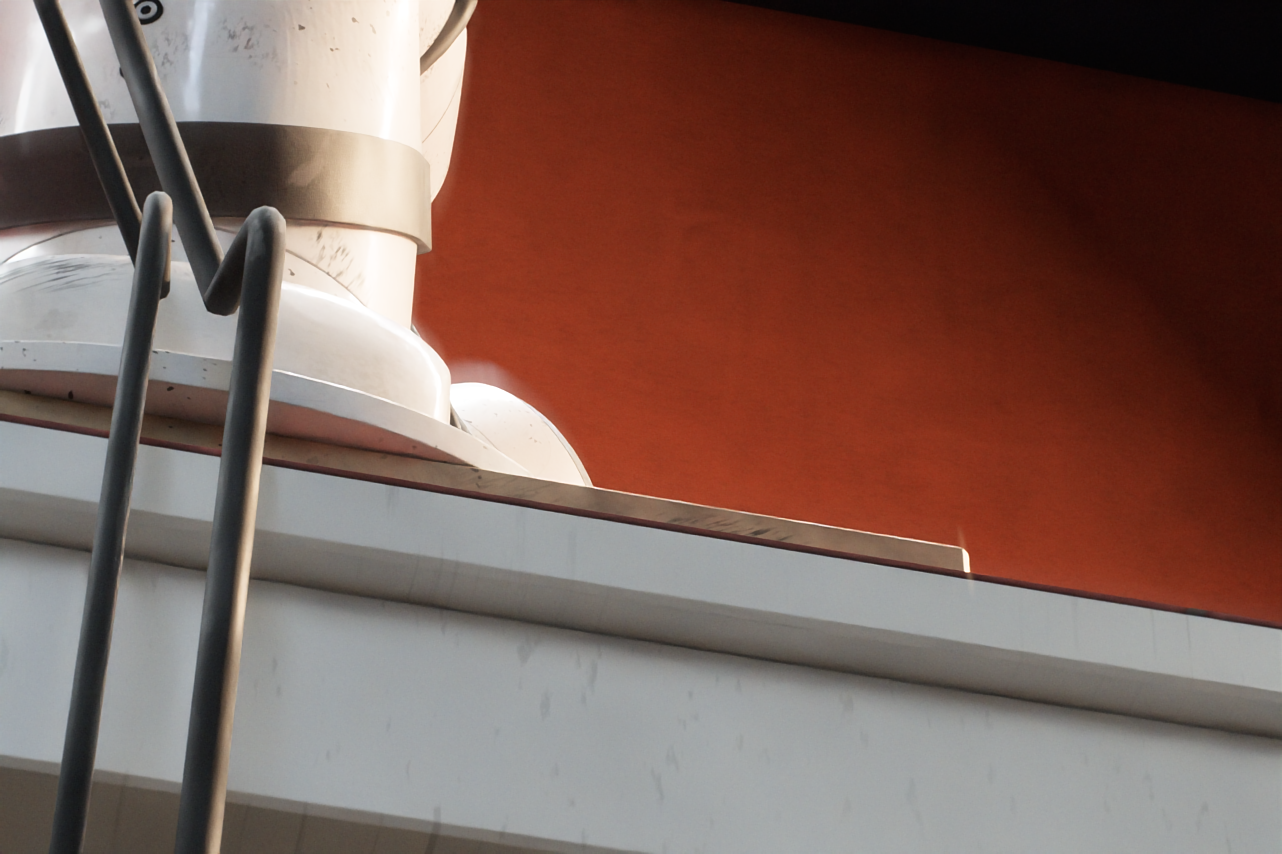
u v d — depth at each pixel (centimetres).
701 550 65.0
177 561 63.5
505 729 62.6
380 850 61.4
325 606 63.5
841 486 347.2
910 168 379.5
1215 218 384.8
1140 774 65.2
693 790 62.7
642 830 61.8
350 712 62.1
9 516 62.7
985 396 359.5
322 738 61.6
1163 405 364.2
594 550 64.4
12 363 65.3
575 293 356.7
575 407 346.6
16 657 61.2
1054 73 394.9
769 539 67.2
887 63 389.9
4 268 71.3
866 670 65.4
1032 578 344.7
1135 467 357.5
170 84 84.9
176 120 84.2
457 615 64.1
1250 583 350.4
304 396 66.0
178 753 60.7
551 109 373.6
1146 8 390.4
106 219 82.2
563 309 354.9
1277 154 394.2
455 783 61.6
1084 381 364.0
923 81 389.2
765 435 349.5
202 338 69.3
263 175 82.6
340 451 66.2
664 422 347.8
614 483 341.3
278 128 82.9
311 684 62.3
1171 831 64.5
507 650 63.8
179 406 65.8
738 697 64.3
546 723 62.9
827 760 63.8
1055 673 65.4
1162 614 66.5
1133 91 395.9
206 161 82.0
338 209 84.1
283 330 70.2
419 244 89.8
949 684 65.6
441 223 359.2
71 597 62.4
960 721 65.1
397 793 61.2
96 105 66.9
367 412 66.3
